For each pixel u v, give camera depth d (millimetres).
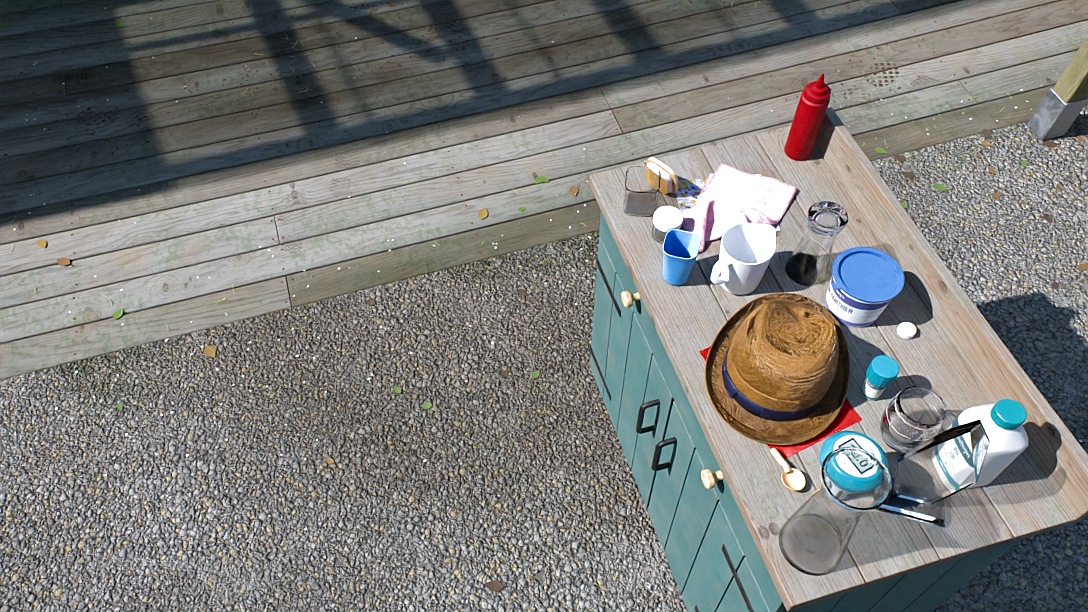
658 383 1818
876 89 3208
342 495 2366
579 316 2677
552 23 3436
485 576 2242
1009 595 2213
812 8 3463
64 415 2512
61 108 3189
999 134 3075
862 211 1772
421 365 2586
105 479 2403
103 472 2415
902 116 3131
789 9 3462
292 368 2586
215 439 2463
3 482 2405
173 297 2731
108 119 3159
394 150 3069
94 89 3246
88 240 2857
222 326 2670
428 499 2357
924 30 3379
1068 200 2908
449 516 2330
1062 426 1418
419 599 2213
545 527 2310
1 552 2301
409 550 2281
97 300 2728
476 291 2732
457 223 2884
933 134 3080
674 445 1822
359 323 2671
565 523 2316
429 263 2794
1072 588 2224
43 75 3292
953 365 1583
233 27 3433
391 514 2335
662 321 1640
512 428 2470
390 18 3460
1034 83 3209
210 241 2852
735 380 1514
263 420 2493
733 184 1808
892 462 1481
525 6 3505
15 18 3456
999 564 2254
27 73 3288
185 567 2268
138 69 3302
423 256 2809
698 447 1665
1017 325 2645
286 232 2869
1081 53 2826
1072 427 2462
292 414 2502
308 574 2251
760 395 1479
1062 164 2994
